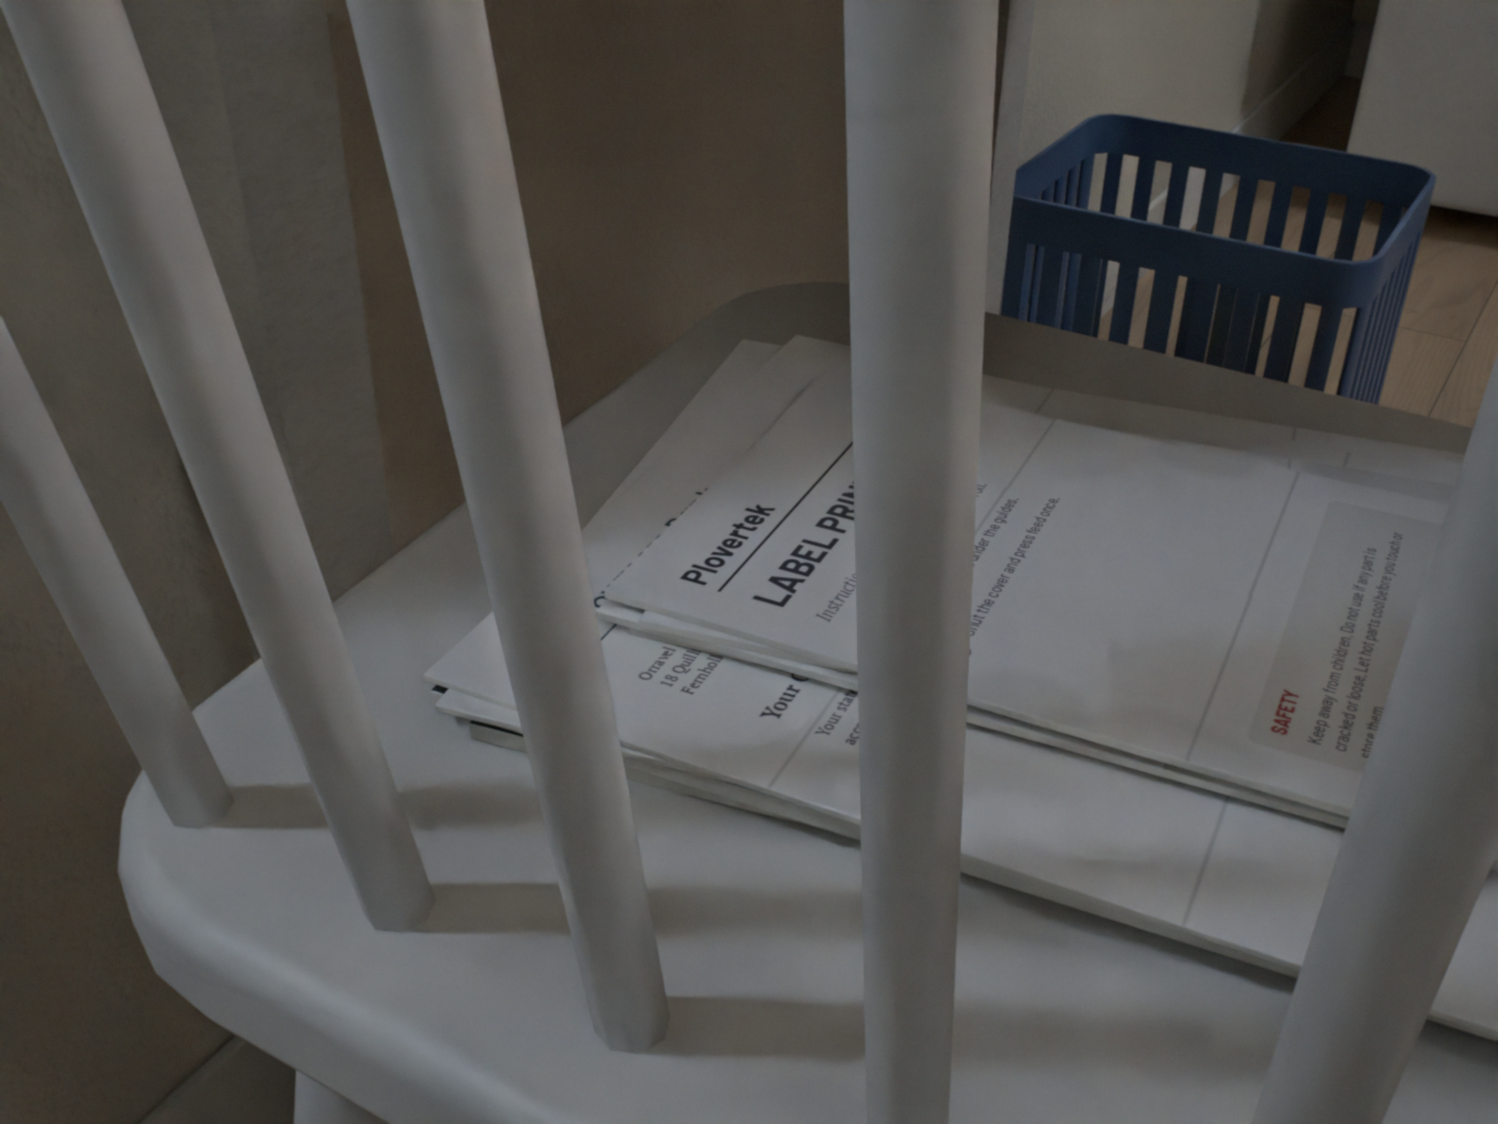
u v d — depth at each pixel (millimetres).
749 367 521
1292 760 337
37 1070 661
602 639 389
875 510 177
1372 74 1822
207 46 491
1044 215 1218
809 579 394
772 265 1018
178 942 331
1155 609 384
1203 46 1743
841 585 392
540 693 238
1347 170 1321
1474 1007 293
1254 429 487
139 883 340
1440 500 434
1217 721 348
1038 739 352
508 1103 293
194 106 508
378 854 311
